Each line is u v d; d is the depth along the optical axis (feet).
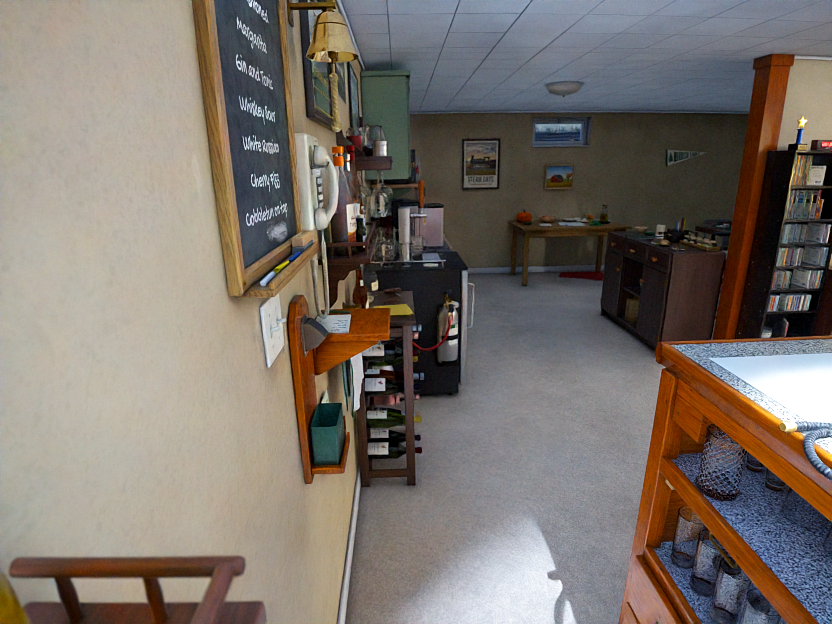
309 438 3.589
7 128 0.923
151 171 1.500
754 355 3.657
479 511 6.944
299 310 3.380
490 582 5.723
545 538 6.393
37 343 0.999
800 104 9.914
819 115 9.993
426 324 9.914
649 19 7.401
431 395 10.540
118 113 1.318
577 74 12.088
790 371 3.345
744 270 10.962
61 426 1.063
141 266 1.432
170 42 1.631
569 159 20.843
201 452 1.819
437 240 11.539
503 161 20.781
